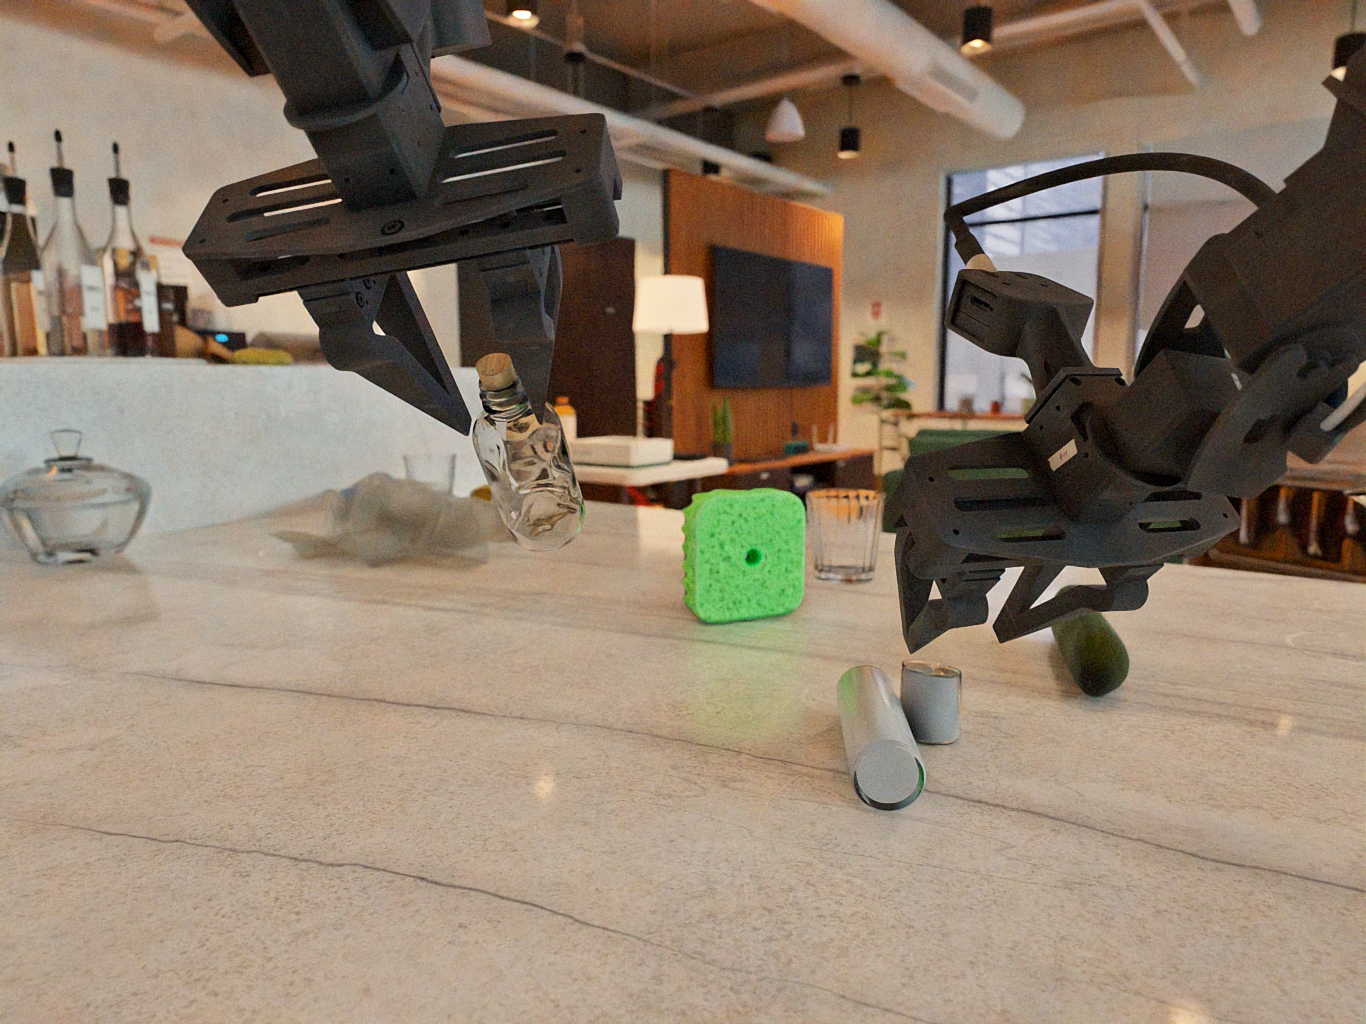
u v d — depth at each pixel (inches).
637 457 127.47
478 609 31.28
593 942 12.73
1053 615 16.83
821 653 26.16
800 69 252.53
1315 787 17.51
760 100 322.65
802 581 30.40
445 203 12.93
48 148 170.04
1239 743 19.63
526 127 12.64
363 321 13.17
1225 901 13.69
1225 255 11.23
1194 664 25.07
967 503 14.51
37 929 13.07
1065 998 11.56
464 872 14.55
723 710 21.66
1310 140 238.83
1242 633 28.11
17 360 51.74
